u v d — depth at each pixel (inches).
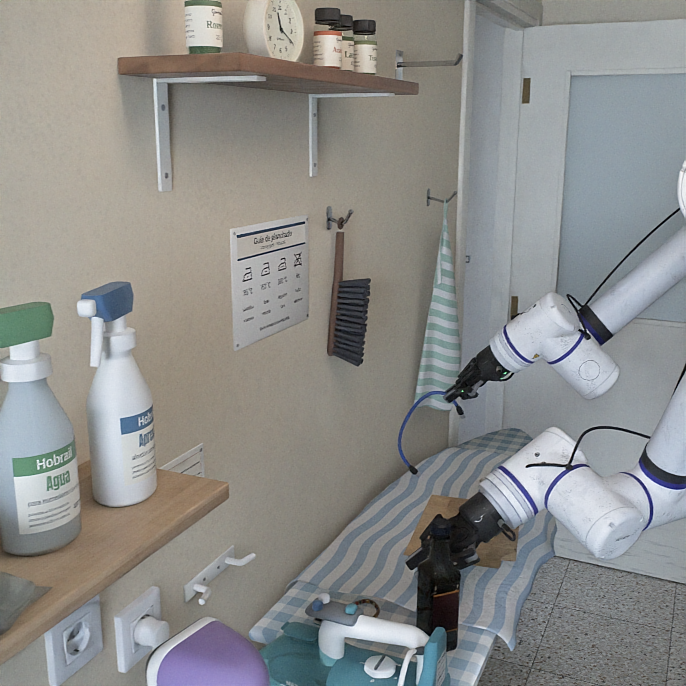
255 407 53.81
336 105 60.23
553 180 118.41
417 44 74.36
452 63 68.52
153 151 41.36
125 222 39.96
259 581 56.92
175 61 36.85
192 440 47.38
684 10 112.54
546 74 115.62
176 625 47.86
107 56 37.57
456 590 48.97
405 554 61.45
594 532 49.50
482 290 133.05
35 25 33.50
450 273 82.12
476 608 54.56
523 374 126.80
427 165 80.42
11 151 33.06
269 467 56.51
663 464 51.13
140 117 40.15
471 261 132.72
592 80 113.72
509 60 118.84
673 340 116.03
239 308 50.41
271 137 52.04
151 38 40.28
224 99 46.71
